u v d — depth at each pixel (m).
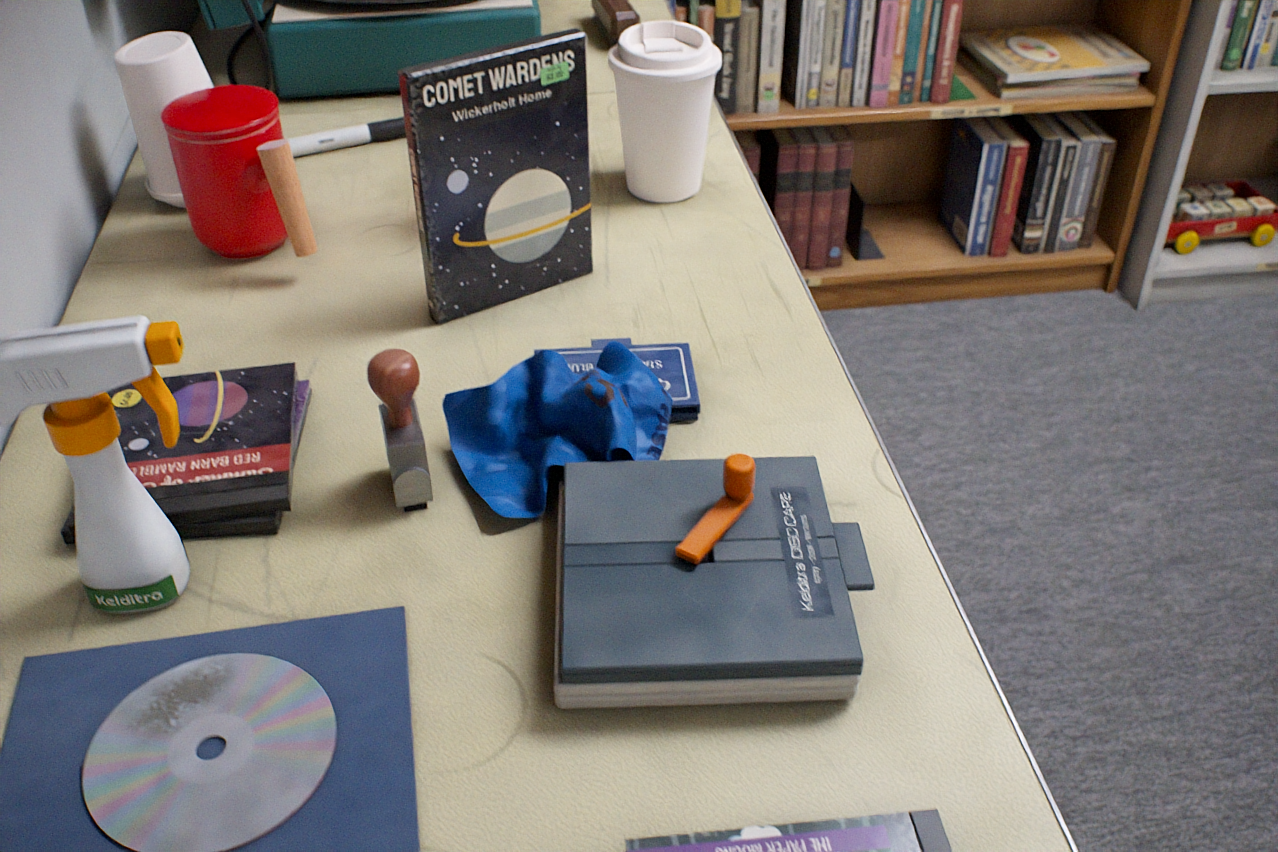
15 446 0.768
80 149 1.002
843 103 2.119
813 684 0.587
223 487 0.703
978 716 0.592
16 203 0.854
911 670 0.616
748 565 0.628
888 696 0.603
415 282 0.925
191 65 0.969
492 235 0.860
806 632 0.591
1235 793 1.479
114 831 0.537
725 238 0.975
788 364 0.834
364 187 1.054
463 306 0.878
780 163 2.178
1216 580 1.774
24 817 0.545
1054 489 1.942
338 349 0.853
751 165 2.174
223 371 0.797
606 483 0.681
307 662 0.619
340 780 0.562
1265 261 2.340
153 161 0.997
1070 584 1.772
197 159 0.890
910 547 0.688
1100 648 1.672
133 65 0.947
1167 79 2.139
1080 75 2.147
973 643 0.632
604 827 0.544
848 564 0.634
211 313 0.893
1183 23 2.076
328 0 1.156
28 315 0.859
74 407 0.578
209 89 0.930
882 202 2.541
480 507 0.718
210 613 0.651
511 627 0.642
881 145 2.460
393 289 0.917
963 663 0.619
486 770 0.570
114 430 0.597
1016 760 0.571
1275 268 2.351
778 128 2.223
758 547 0.639
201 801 0.550
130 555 0.628
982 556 1.821
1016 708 1.591
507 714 0.596
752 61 2.050
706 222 0.997
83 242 0.991
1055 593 1.758
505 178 0.841
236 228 0.925
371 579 0.671
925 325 2.328
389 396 0.672
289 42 1.163
